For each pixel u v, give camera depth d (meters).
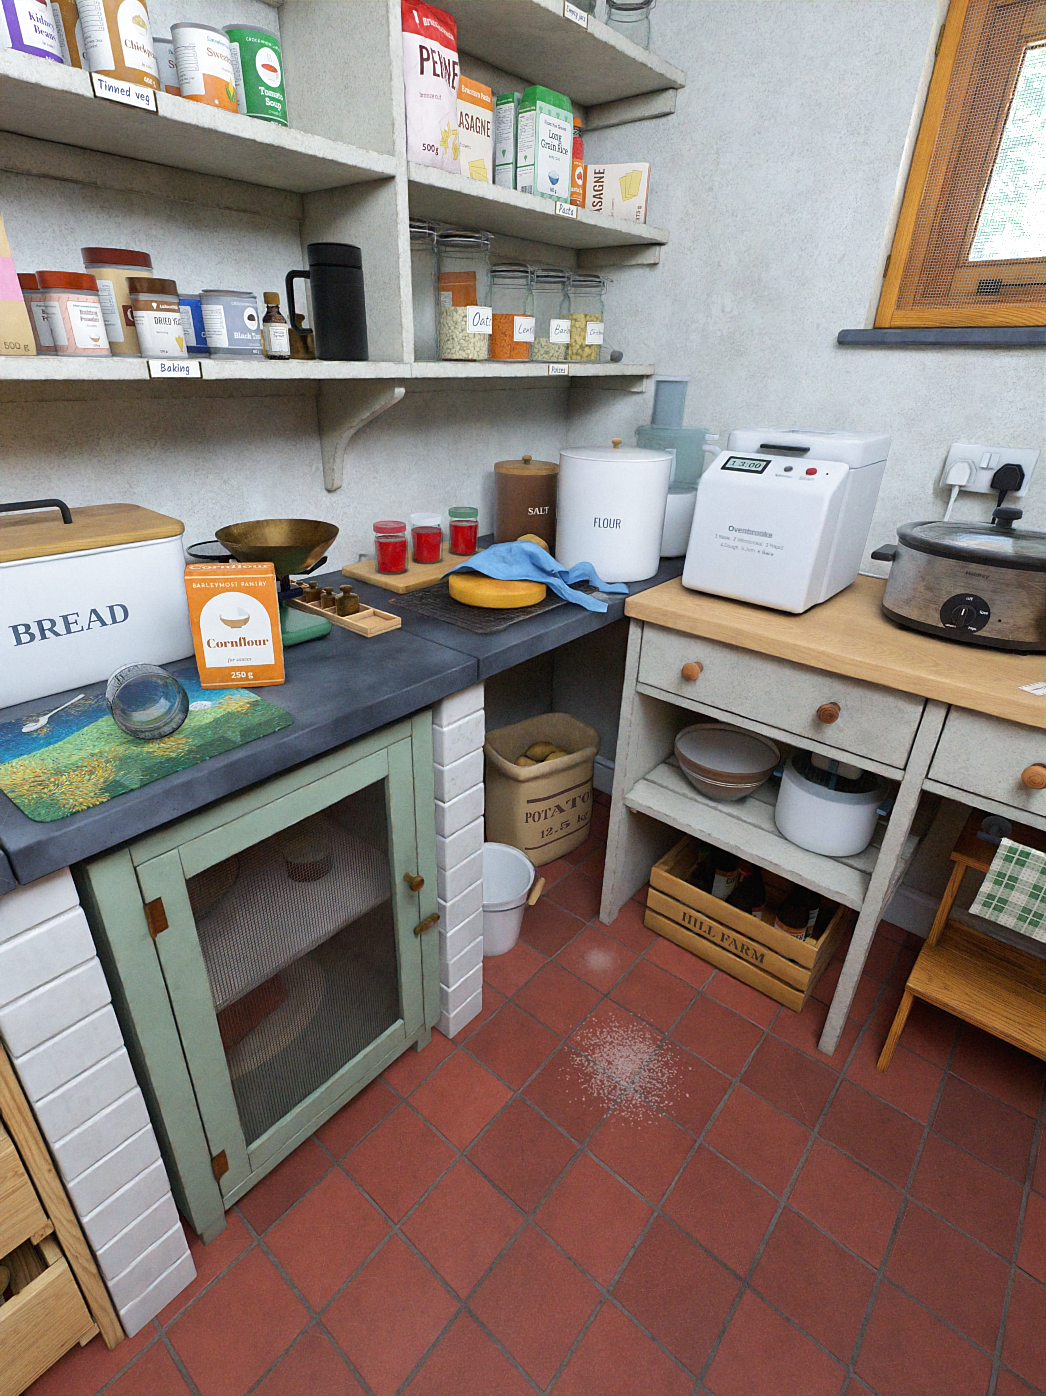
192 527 1.288
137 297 0.917
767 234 1.535
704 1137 1.334
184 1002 0.943
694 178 1.594
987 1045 1.530
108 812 0.740
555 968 1.686
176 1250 1.065
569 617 1.314
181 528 1.029
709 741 1.736
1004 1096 1.426
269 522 1.185
